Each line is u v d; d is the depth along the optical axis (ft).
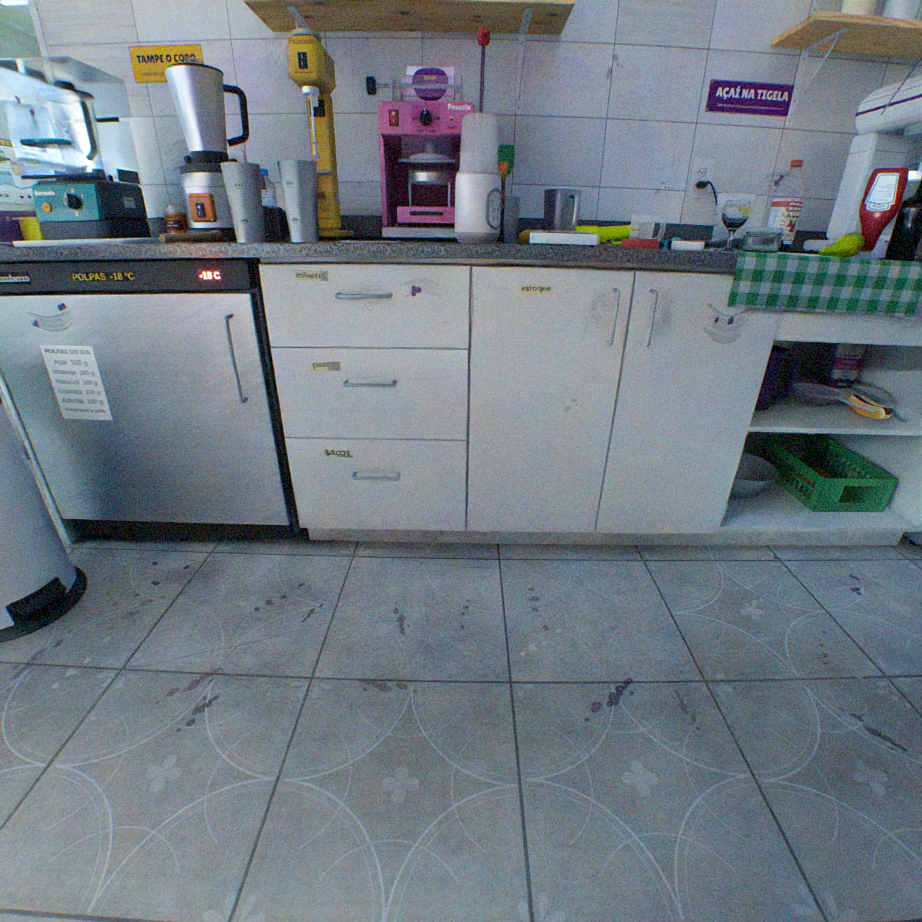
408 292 3.782
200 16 4.500
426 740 3.102
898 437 5.112
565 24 4.537
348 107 4.865
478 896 2.324
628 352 3.986
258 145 5.017
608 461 4.442
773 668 3.640
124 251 3.528
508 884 2.373
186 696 3.338
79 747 2.951
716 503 4.643
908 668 3.611
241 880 2.357
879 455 5.365
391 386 4.002
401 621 4.073
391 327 3.906
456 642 3.889
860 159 4.505
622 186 5.186
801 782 2.835
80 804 2.642
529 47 4.626
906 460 5.006
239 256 3.552
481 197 3.627
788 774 2.883
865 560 4.906
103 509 4.700
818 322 3.853
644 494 4.599
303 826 2.602
